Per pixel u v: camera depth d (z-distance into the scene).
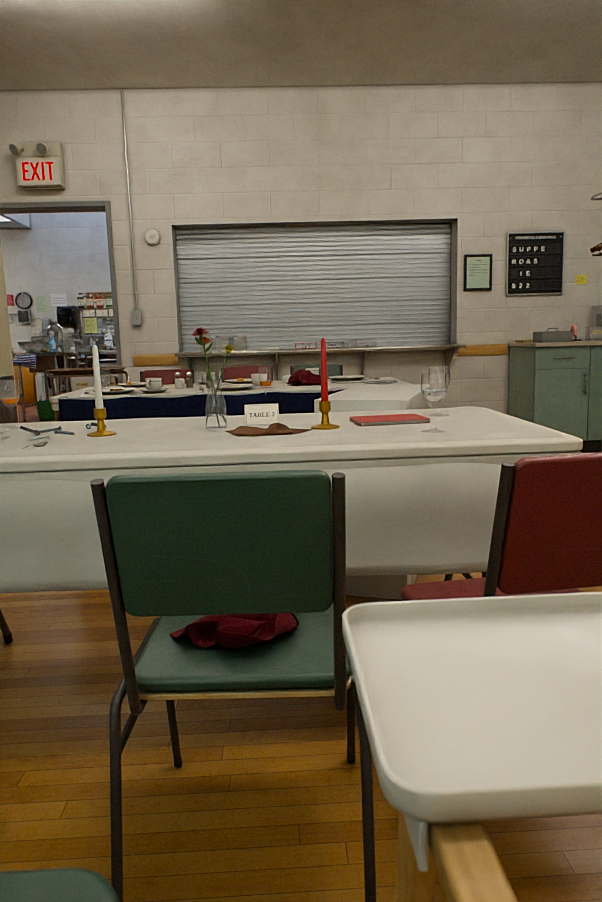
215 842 1.336
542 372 5.245
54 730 1.740
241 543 0.936
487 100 5.466
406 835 0.480
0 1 3.913
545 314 5.772
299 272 5.834
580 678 0.518
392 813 1.402
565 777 0.404
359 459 1.536
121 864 1.077
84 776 1.552
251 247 5.770
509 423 1.795
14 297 11.686
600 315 5.531
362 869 1.257
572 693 0.497
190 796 1.473
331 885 1.223
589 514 0.992
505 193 5.592
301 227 5.761
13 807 1.455
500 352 5.790
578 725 0.457
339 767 1.557
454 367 5.810
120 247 5.519
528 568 1.015
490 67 5.106
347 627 0.580
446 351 5.731
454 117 5.476
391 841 1.325
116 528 0.927
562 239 5.664
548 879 1.222
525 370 5.440
